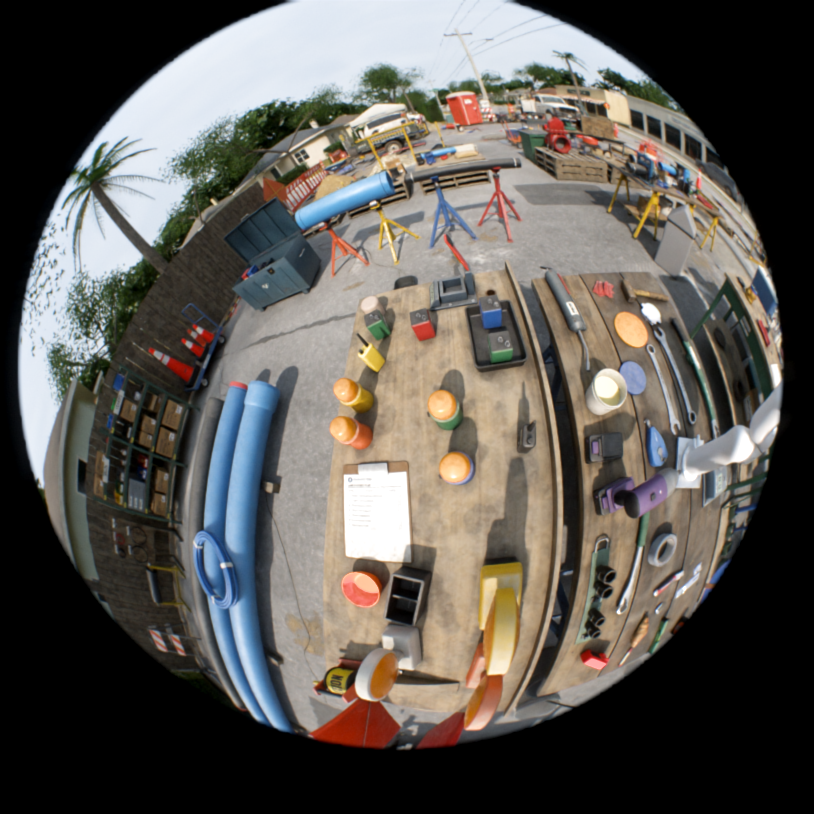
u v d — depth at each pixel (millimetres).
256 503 1543
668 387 452
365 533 586
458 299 853
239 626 763
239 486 1470
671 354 475
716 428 238
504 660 109
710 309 585
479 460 591
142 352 2254
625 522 359
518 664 197
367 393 781
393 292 1031
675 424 391
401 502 603
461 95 5924
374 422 761
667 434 398
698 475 245
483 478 564
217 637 629
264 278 2697
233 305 4130
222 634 689
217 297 3869
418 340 854
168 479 2035
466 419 660
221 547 1164
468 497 553
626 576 253
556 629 358
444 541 513
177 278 2886
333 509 658
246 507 1428
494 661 114
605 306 689
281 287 2865
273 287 2856
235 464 1555
